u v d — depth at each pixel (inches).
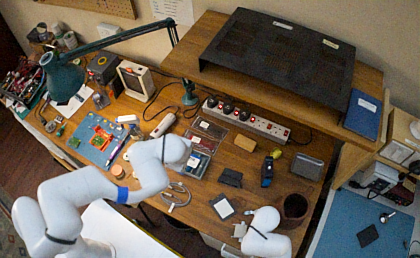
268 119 47.86
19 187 72.91
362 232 35.55
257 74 26.52
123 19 47.72
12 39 85.30
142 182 25.67
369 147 24.37
